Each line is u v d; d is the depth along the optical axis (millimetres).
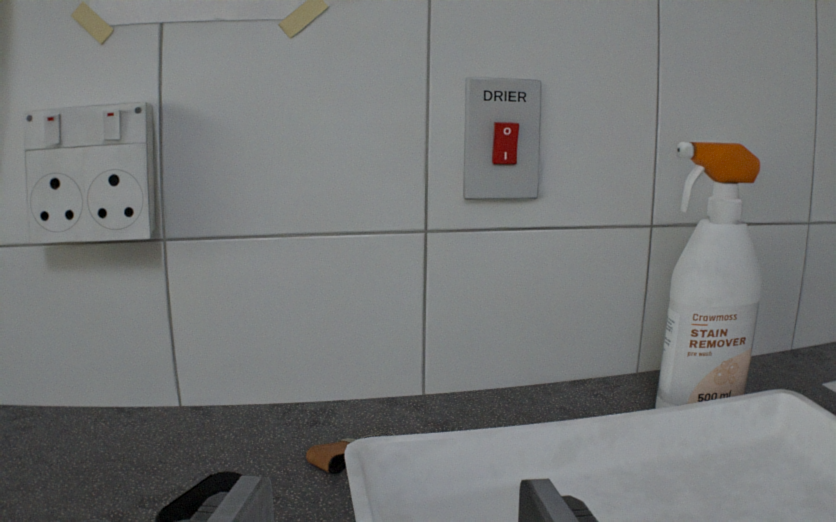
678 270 604
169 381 639
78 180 541
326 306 660
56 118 519
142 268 611
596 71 669
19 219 572
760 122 727
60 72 553
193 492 445
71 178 539
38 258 584
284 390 668
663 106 694
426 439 508
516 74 652
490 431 521
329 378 676
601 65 669
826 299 811
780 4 703
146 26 565
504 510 479
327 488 512
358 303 666
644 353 754
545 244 696
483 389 711
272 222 631
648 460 539
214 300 633
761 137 732
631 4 662
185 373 641
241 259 631
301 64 606
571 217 697
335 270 654
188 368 641
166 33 571
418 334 687
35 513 426
